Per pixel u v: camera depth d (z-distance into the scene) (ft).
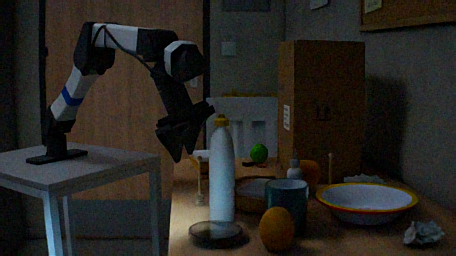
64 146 4.471
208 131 6.006
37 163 4.198
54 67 8.749
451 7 3.124
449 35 3.249
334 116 4.015
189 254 2.624
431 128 3.597
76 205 9.163
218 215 3.065
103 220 9.255
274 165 4.852
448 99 3.317
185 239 2.851
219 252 2.656
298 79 3.960
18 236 8.679
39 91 8.779
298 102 3.987
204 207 3.485
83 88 4.062
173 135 3.374
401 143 4.169
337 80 3.973
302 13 7.679
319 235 2.897
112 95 8.930
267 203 2.902
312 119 4.012
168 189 9.284
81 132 8.974
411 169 3.963
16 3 8.486
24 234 9.060
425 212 3.245
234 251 2.670
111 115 8.982
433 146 3.566
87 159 4.485
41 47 8.650
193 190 3.937
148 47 3.276
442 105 3.411
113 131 9.029
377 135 4.738
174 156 3.441
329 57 3.944
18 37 8.588
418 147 3.830
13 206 8.517
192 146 3.556
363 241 2.767
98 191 9.167
